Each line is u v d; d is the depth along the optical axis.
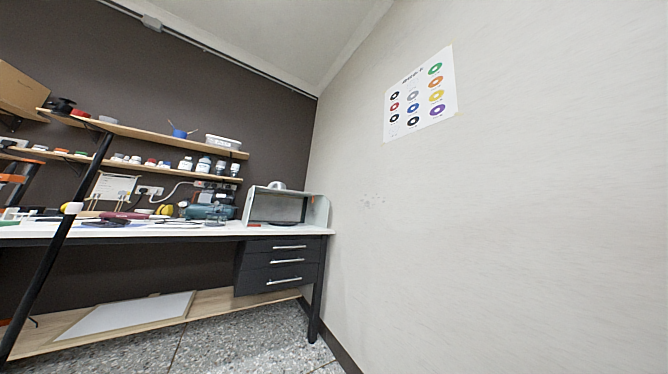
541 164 0.347
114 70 0.989
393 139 0.717
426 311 0.468
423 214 0.536
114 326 0.653
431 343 0.442
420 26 0.730
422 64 0.672
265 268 0.737
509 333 0.334
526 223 0.347
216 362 0.671
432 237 0.498
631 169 0.266
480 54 0.495
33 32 0.854
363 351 0.615
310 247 0.863
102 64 0.967
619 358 0.243
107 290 0.854
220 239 0.674
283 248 0.790
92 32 0.965
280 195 1.189
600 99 0.304
